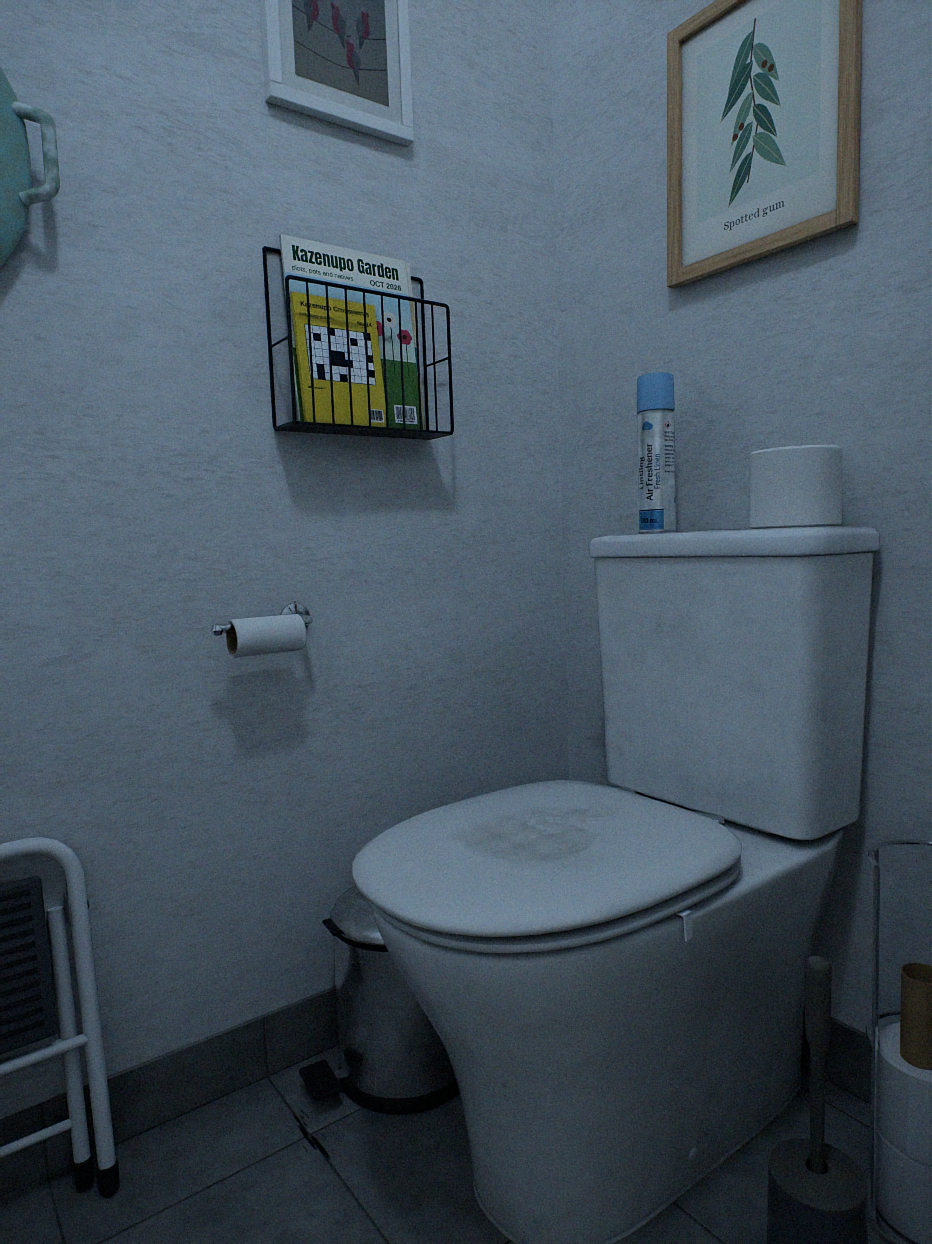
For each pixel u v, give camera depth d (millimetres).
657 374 1158
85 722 1028
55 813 1013
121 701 1053
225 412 1115
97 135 999
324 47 1156
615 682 1199
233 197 1105
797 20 1049
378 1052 1106
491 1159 902
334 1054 1248
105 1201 979
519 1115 852
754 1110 1043
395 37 1224
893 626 1024
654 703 1140
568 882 802
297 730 1207
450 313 1333
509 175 1391
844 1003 1125
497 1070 830
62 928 1006
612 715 1212
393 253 1262
